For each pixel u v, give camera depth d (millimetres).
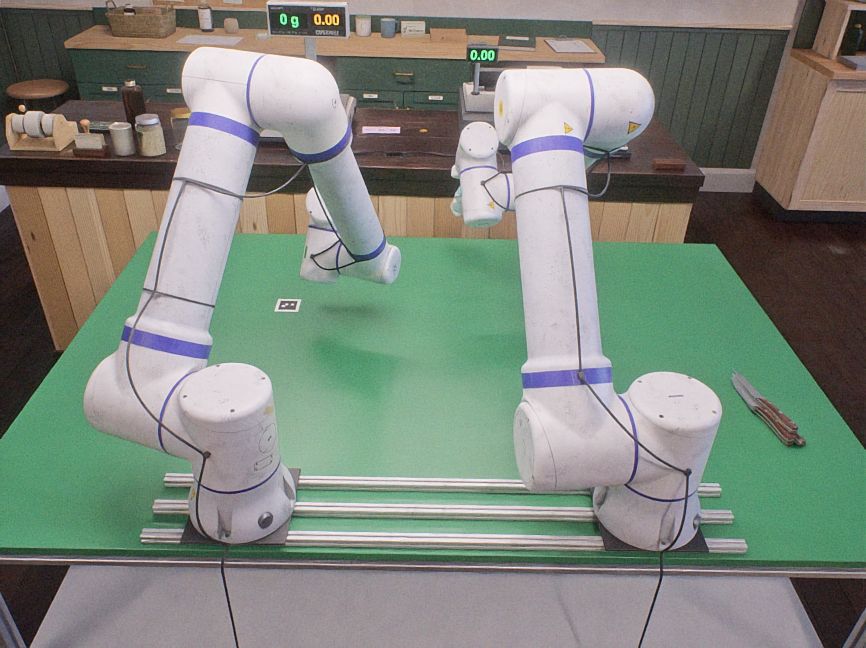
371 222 1628
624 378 1791
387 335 1923
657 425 1196
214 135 1292
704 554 1344
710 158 4560
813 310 3465
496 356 1856
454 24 4121
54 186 2463
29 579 2095
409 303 2062
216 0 4062
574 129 1269
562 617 1773
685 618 1780
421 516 1394
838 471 1537
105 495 1428
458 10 4096
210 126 1293
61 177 2444
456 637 1721
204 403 1194
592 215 2529
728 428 1644
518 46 3851
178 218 1286
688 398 1238
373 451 1552
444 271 2224
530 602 1806
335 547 1336
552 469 1187
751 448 1590
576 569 1368
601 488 1376
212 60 1309
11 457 1509
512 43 3905
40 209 2524
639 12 4098
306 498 1435
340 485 1447
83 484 1451
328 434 1593
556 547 1339
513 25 4123
